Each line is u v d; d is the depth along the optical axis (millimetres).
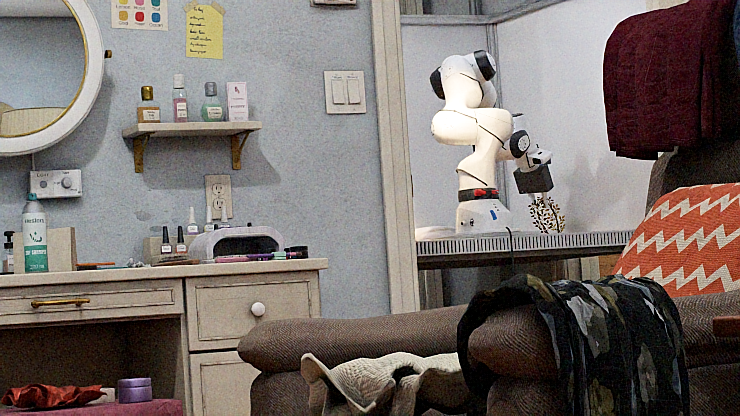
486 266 6525
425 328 2553
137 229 4563
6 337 4362
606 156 6000
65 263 4103
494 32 6643
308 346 2479
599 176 6044
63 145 4502
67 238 4103
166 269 4044
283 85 4759
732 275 2168
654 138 2538
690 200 2376
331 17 4831
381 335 2524
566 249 5428
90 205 4518
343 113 4819
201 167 4647
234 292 4121
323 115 4799
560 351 1764
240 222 4678
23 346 4377
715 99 2444
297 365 2489
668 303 1856
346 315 4780
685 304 1910
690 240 2287
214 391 4082
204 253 4292
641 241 2389
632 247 2403
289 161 4748
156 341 4256
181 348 4084
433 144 6531
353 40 4852
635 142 2599
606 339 1804
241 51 4718
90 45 4427
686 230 2315
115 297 4005
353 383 2243
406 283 4845
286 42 4772
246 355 2518
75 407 3806
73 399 3763
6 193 4434
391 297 4825
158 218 4588
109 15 4578
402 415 2137
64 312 3955
